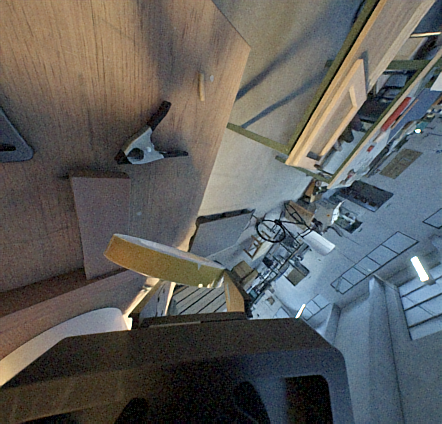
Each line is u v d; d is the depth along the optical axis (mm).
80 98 168
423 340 4762
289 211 4284
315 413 57
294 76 1568
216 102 265
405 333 5437
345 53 642
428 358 4340
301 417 61
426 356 4408
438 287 6041
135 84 188
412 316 5939
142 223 314
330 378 51
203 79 224
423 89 1711
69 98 163
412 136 7402
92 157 201
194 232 2057
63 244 243
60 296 248
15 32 131
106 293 369
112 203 221
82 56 155
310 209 4767
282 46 1288
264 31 1126
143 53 178
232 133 1470
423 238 7582
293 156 781
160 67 193
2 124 143
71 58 152
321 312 11138
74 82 160
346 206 9297
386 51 751
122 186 216
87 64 159
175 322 71
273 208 3671
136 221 302
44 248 230
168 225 367
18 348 303
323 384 53
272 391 61
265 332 59
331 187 1882
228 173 1785
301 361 51
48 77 150
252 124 1573
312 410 58
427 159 7213
